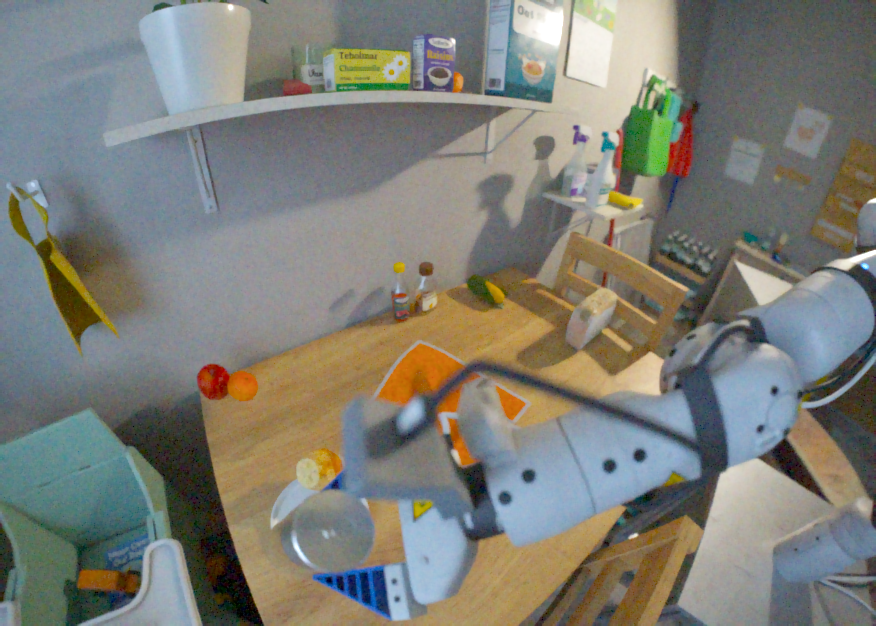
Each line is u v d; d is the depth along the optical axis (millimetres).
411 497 106
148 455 652
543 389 91
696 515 1031
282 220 626
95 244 402
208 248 554
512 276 1124
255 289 664
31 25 187
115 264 442
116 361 513
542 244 1272
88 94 288
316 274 745
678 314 2068
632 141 1231
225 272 601
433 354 796
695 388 142
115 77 302
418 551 169
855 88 817
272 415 622
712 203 1811
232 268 607
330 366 749
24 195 283
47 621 248
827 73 899
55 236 329
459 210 914
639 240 2038
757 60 1176
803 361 143
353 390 696
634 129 1206
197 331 617
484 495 173
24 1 167
